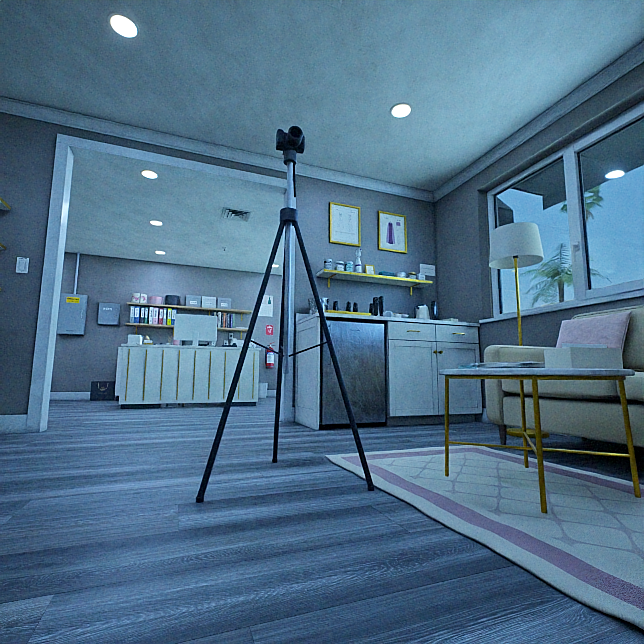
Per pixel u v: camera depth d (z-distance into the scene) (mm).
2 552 877
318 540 942
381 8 2110
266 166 3558
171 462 1773
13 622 631
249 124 3081
